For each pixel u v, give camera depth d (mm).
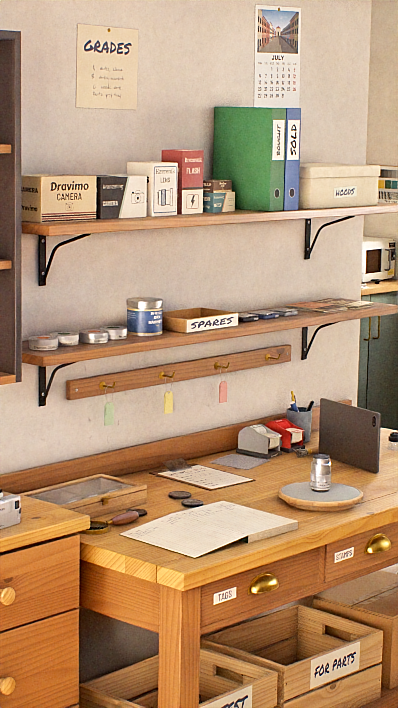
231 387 4214
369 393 7582
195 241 4026
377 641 3977
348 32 4407
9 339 3277
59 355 3422
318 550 3500
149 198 3653
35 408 3671
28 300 3610
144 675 3749
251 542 3321
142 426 3963
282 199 3935
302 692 3771
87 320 3765
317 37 4302
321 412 4147
